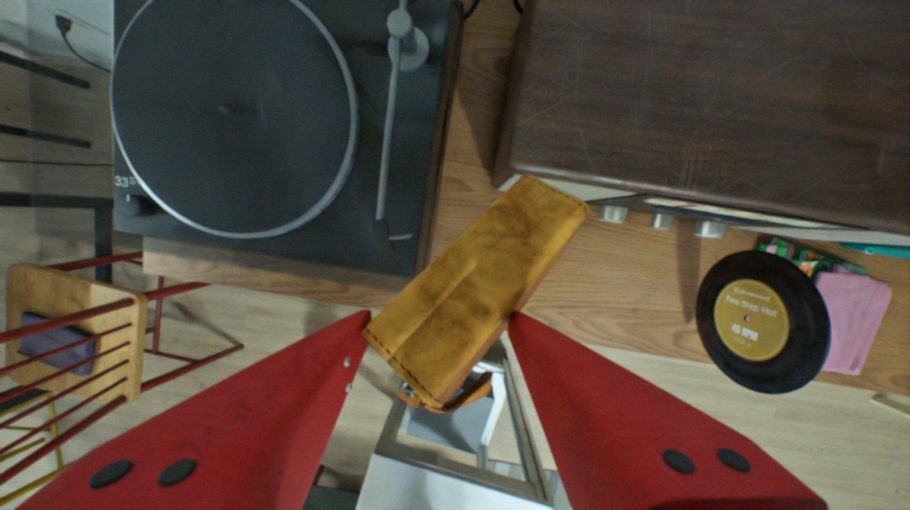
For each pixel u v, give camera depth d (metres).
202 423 0.057
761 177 0.258
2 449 0.667
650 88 0.251
